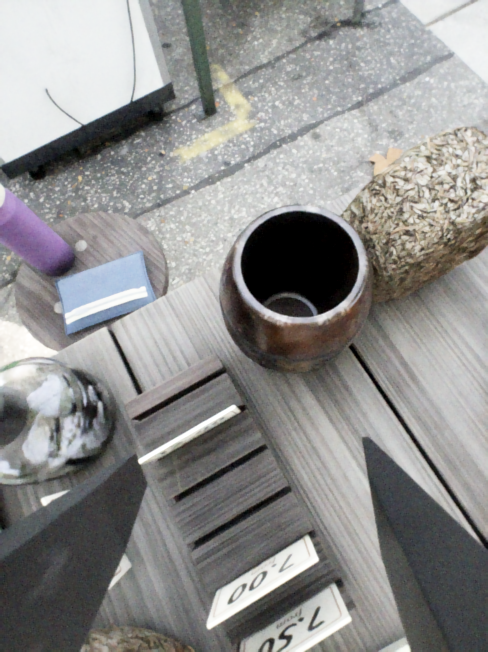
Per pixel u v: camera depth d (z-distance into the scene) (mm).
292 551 200
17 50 931
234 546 212
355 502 238
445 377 256
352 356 265
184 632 224
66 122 1152
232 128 1326
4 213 517
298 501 217
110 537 78
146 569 235
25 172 1338
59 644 65
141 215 1250
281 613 201
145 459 195
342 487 241
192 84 1400
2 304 1191
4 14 859
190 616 226
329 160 1258
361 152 1258
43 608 63
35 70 988
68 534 69
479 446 242
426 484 238
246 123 1328
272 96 1355
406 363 261
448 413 249
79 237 706
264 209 1222
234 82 1386
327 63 1381
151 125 1357
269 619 201
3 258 1241
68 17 925
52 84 1039
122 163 1318
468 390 252
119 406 266
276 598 203
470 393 252
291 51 1409
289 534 212
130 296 627
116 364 276
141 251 669
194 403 237
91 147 1348
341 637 218
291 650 168
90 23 960
